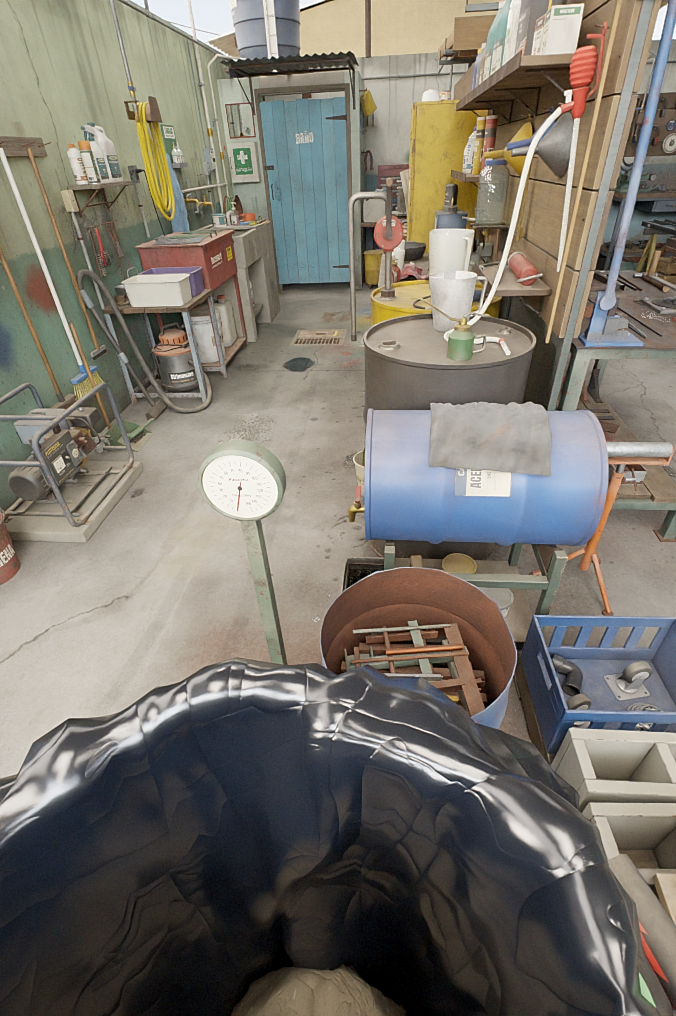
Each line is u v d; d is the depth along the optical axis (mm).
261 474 1043
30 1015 404
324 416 3169
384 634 1281
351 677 437
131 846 460
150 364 3733
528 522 1230
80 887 439
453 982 533
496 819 363
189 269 3322
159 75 3753
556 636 1393
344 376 3727
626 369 3628
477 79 2414
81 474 2576
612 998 282
